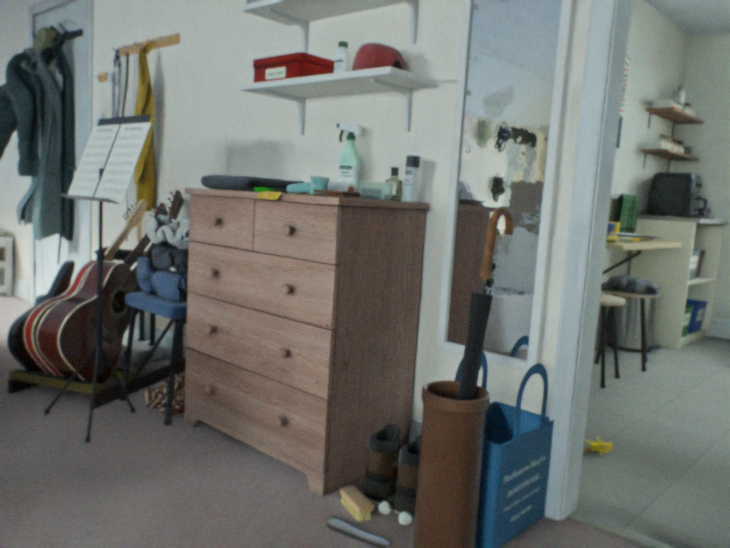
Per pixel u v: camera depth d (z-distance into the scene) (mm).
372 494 1881
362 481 2012
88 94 3742
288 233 1899
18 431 2239
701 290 4876
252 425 2114
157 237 2479
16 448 2099
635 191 4452
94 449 2127
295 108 2533
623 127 4142
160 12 3184
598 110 1695
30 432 2237
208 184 2244
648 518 1885
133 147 2184
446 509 1520
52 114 3854
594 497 2001
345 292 1855
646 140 4481
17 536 1587
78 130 3916
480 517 1649
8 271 4707
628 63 4061
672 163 4964
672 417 2842
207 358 2277
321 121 2436
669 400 3100
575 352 1775
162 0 3166
